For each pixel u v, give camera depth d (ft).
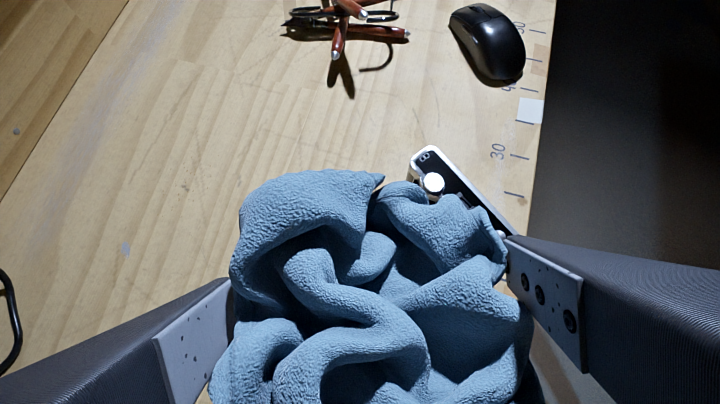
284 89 1.519
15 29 1.260
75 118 1.483
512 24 1.465
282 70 1.551
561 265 0.226
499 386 0.255
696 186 4.342
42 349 1.187
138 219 1.336
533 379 0.270
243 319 0.292
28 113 1.380
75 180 1.390
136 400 0.188
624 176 4.394
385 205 0.341
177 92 1.519
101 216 1.341
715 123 4.632
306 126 1.459
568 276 0.210
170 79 1.542
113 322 1.215
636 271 0.190
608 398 3.597
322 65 1.557
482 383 0.256
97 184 1.384
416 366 0.273
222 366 0.247
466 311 0.268
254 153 1.421
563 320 0.223
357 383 0.272
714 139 4.554
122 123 1.472
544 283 0.243
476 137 1.436
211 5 1.678
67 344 1.192
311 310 0.293
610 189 4.338
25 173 1.402
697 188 4.334
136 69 1.561
